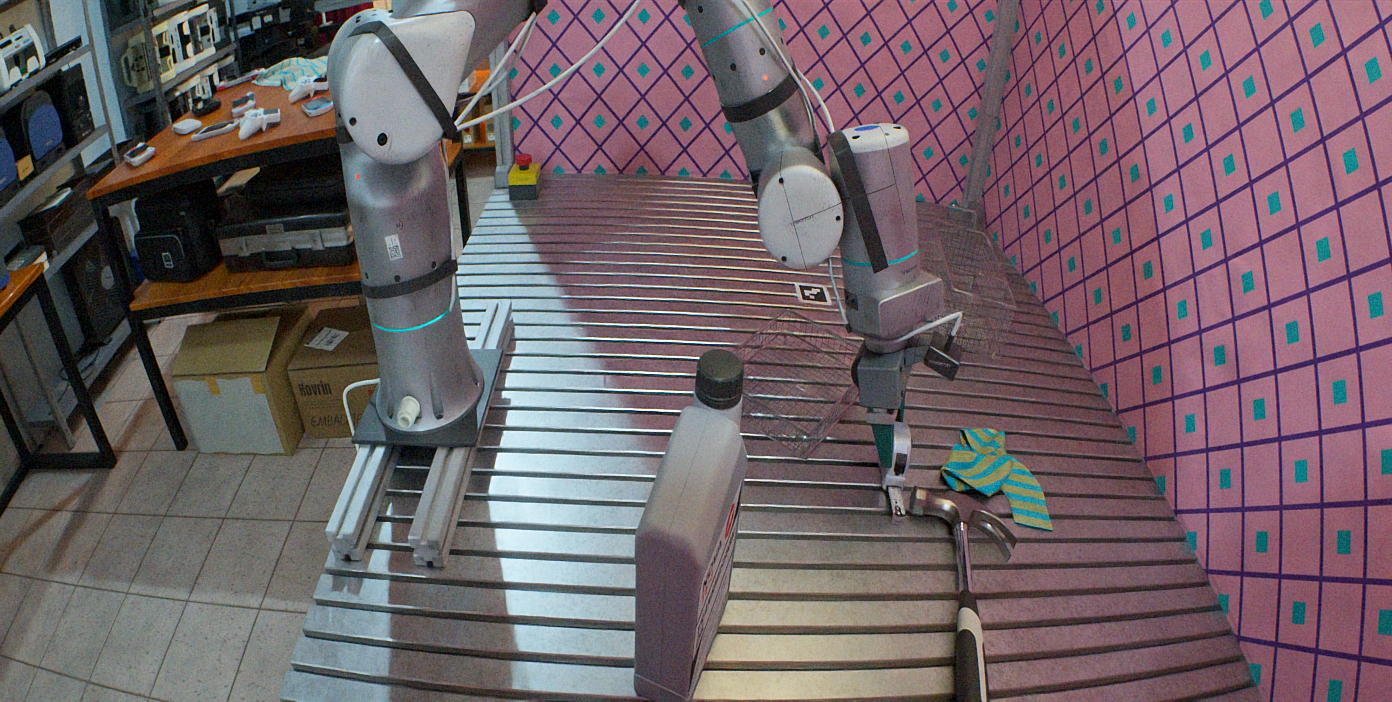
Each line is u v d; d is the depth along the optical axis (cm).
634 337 102.6
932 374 98.8
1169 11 67.5
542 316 106.6
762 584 70.7
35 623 145.4
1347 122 36.7
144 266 169.8
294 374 191.1
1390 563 35.0
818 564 73.0
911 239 65.1
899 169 61.4
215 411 190.0
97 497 184.7
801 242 66.8
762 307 109.9
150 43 222.7
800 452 82.4
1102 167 93.6
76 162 211.9
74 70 175.2
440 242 70.2
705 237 128.3
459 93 332.6
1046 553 73.5
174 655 146.4
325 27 343.3
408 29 49.7
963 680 58.9
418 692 60.7
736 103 70.8
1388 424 35.7
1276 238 53.3
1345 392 42.9
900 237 64.3
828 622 67.3
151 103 243.2
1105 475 84.0
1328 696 43.3
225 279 170.8
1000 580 70.8
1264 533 58.0
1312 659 47.0
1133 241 86.8
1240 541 62.9
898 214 63.2
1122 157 87.2
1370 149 33.7
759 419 89.6
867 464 84.6
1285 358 53.6
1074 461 85.6
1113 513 78.3
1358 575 40.2
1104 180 93.5
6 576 155.7
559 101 141.0
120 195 143.8
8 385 180.4
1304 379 50.2
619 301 110.0
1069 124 102.7
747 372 96.9
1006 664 63.0
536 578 70.8
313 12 304.2
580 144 147.2
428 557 70.4
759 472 82.5
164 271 169.4
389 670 62.2
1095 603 67.9
